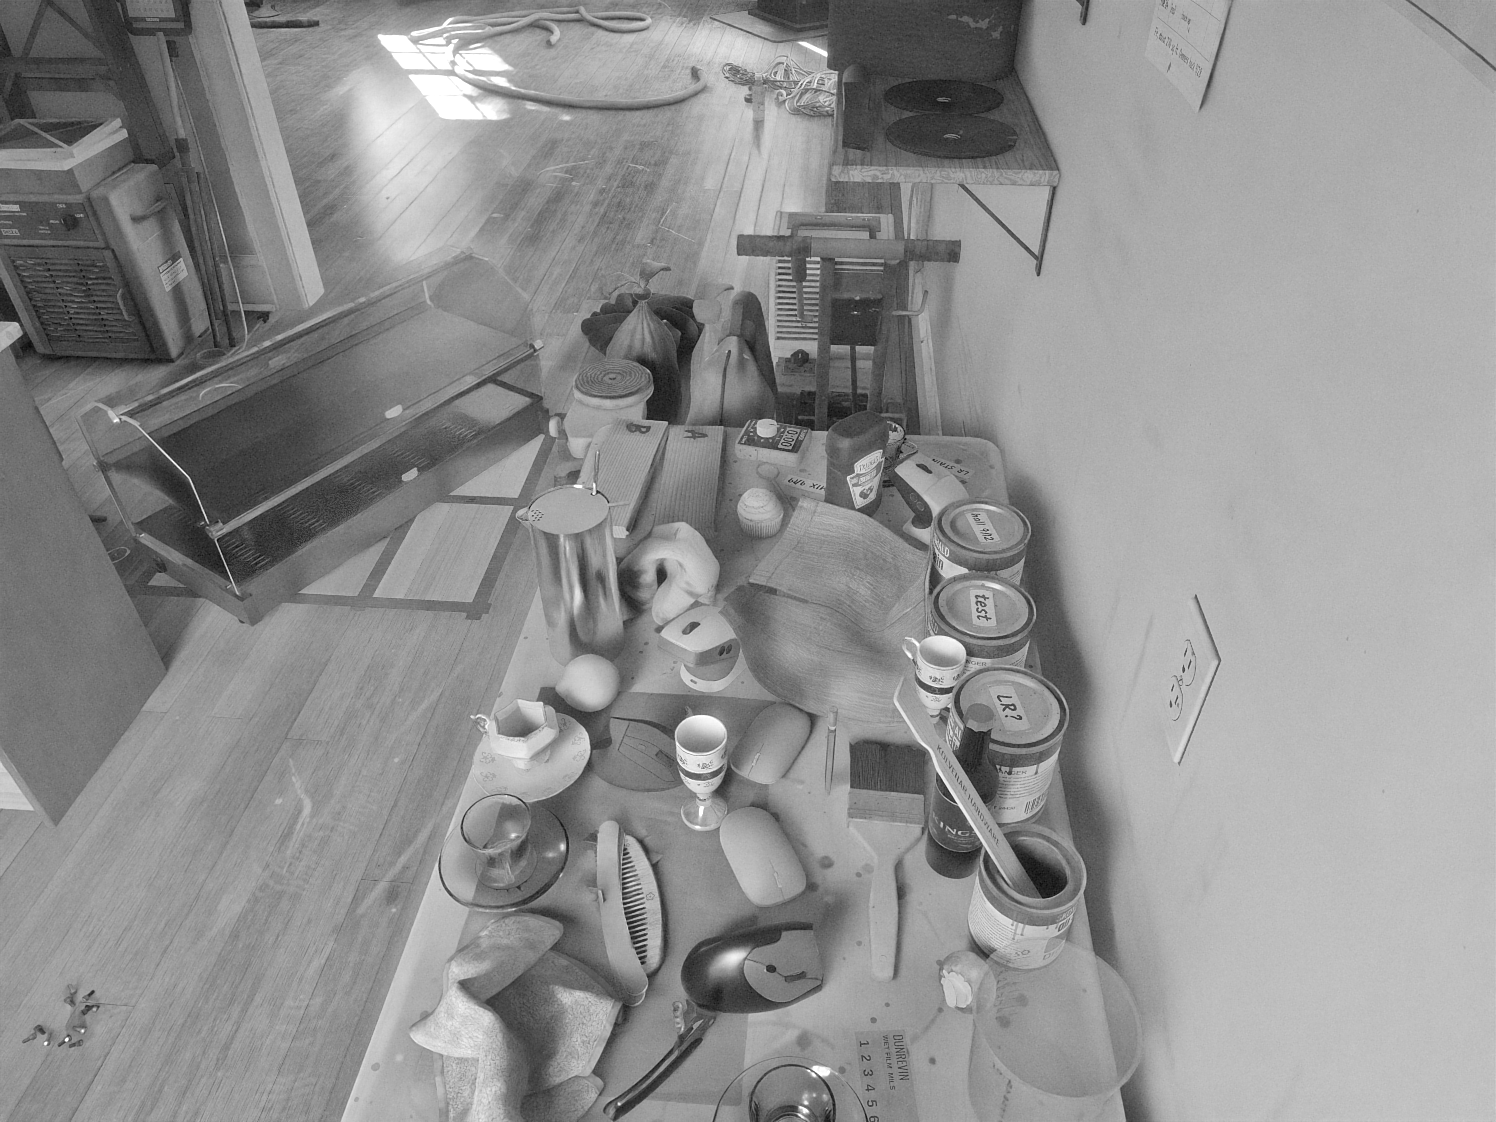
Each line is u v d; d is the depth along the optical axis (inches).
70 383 125.11
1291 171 26.28
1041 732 37.32
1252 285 28.37
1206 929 29.35
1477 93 18.74
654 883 37.61
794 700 43.92
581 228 162.20
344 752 80.51
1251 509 27.70
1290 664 24.98
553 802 40.85
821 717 44.31
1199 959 29.76
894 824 39.35
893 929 36.01
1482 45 18.35
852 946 36.09
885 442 50.97
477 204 170.26
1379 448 21.46
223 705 84.37
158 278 123.97
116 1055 62.37
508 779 41.42
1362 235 22.58
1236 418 29.02
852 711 43.55
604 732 43.64
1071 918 33.98
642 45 251.26
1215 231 31.33
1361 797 21.49
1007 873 34.10
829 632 47.06
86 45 121.61
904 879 38.15
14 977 66.25
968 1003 33.35
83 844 74.03
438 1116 31.76
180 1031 63.49
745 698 45.12
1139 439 37.88
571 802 40.84
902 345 131.90
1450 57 19.63
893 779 40.99
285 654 88.93
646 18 266.99
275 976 66.24
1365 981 20.99
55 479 73.35
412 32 262.31
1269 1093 24.97
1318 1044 22.75
